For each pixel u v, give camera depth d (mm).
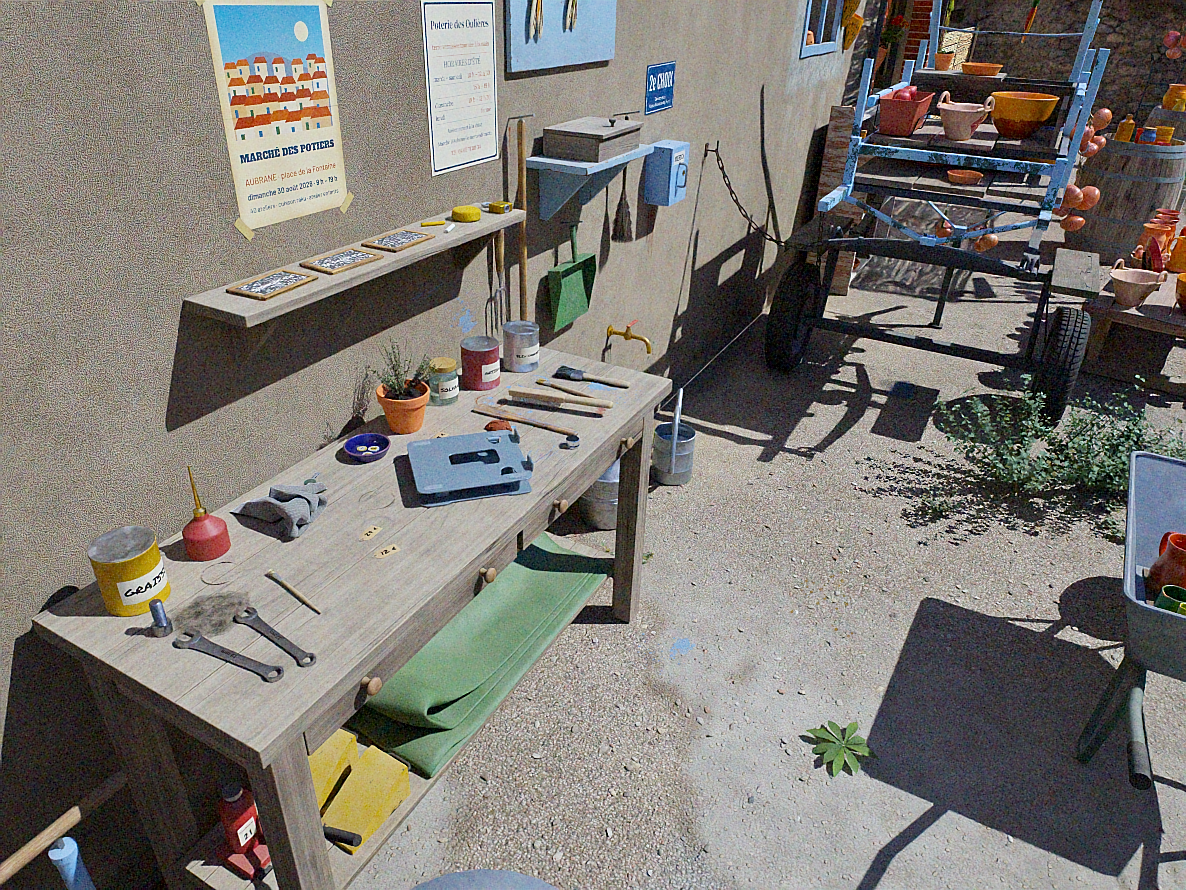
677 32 3111
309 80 1667
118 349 1458
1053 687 2501
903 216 7654
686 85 3311
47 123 1258
